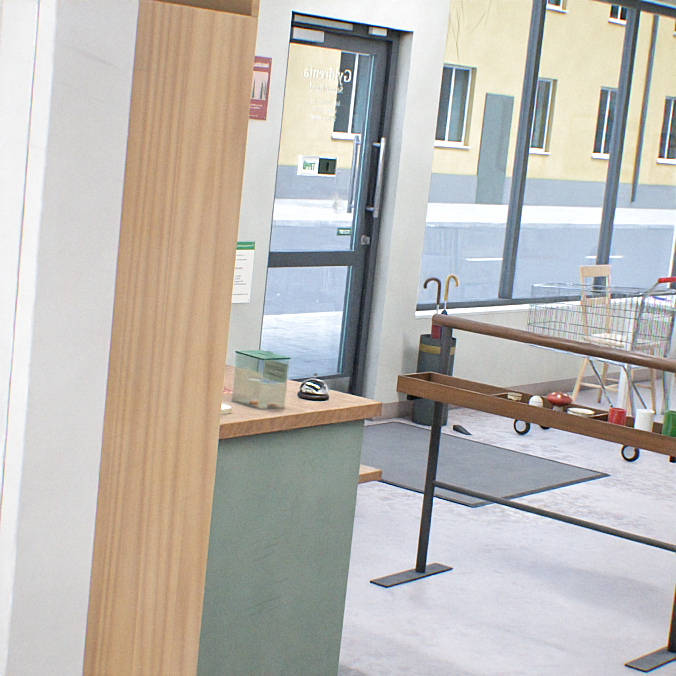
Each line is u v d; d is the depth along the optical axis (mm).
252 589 4094
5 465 1870
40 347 1846
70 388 1893
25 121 1821
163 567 2312
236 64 2255
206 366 2312
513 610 5753
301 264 8403
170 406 2267
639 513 7418
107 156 1877
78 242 1864
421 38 8690
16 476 1860
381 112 8714
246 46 2265
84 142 1846
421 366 8952
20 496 1861
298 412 4100
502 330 5789
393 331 8942
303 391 4286
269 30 7739
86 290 1886
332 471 4273
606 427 5318
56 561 1922
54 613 1934
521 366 10064
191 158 2217
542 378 10289
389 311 8881
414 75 8697
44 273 1832
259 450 4022
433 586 5942
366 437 8445
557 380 10440
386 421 8961
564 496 7600
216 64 2224
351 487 4351
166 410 2262
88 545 1959
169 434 2275
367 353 8921
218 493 3928
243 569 4052
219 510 3942
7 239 1849
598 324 10740
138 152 2137
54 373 1869
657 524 7244
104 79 1853
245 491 4007
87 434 1927
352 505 4369
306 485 4195
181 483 2312
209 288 2289
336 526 4328
